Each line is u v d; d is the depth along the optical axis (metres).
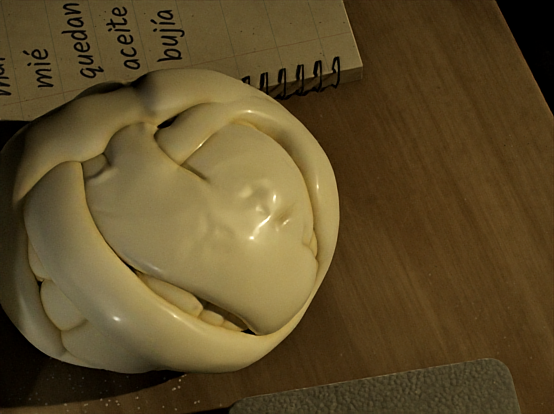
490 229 0.630
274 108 0.574
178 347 0.546
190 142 0.549
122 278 0.538
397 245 0.627
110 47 0.657
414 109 0.654
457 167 0.642
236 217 0.544
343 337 0.610
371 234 0.629
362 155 0.645
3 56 0.656
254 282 0.546
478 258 0.624
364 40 0.670
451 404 0.563
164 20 0.662
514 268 0.622
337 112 0.654
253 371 0.604
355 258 0.625
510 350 0.607
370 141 0.648
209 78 0.569
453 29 0.672
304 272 0.561
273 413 0.562
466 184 0.639
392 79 0.661
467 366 0.569
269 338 0.576
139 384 0.603
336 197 0.576
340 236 0.629
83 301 0.542
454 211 0.633
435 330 0.611
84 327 0.559
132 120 0.557
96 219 0.542
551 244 0.626
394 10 0.676
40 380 0.604
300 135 0.571
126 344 0.546
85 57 0.655
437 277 0.621
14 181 0.555
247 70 0.651
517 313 0.613
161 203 0.540
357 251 0.626
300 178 0.563
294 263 0.556
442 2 0.678
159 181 0.542
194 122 0.553
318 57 0.653
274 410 0.563
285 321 0.569
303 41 0.657
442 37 0.670
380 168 0.642
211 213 0.540
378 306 0.616
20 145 0.561
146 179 0.542
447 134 0.649
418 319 0.613
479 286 0.619
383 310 0.615
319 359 0.606
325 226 0.570
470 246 0.626
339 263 0.624
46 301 0.562
